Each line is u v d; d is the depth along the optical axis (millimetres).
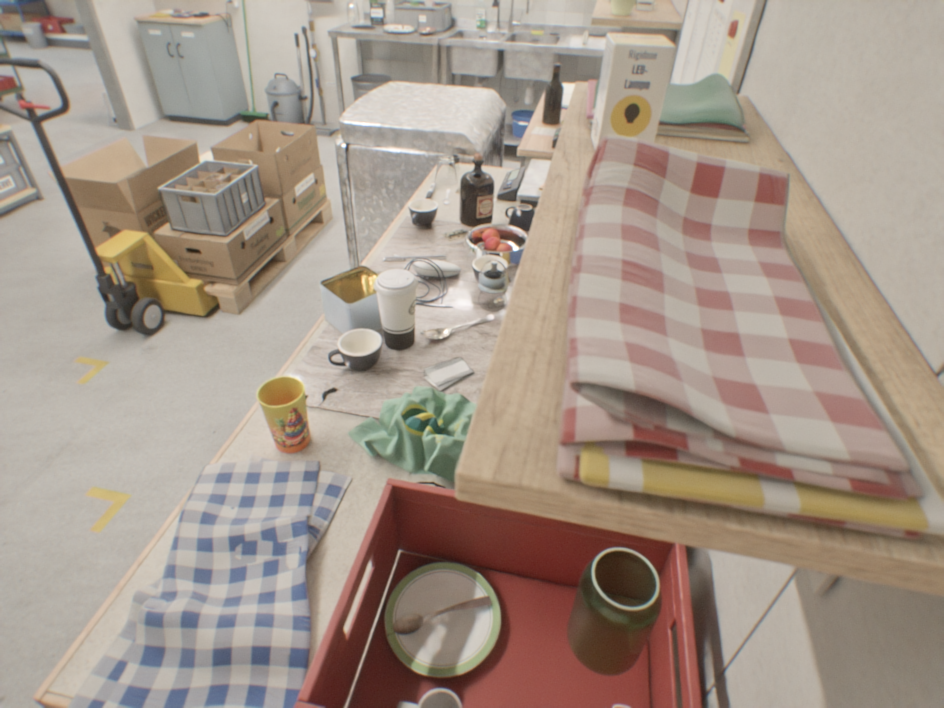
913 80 436
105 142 4881
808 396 295
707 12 1344
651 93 613
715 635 674
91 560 1799
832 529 260
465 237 1615
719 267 401
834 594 433
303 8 4902
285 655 731
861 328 390
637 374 270
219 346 2682
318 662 586
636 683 723
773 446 264
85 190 2626
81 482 2038
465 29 4622
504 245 1571
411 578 812
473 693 709
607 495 272
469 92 2733
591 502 272
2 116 5386
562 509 280
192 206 2661
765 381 304
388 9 4754
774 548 263
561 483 277
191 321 2835
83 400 2370
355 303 1237
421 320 1364
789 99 711
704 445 266
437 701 668
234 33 5159
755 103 861
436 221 1798
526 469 284
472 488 285
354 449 1040
